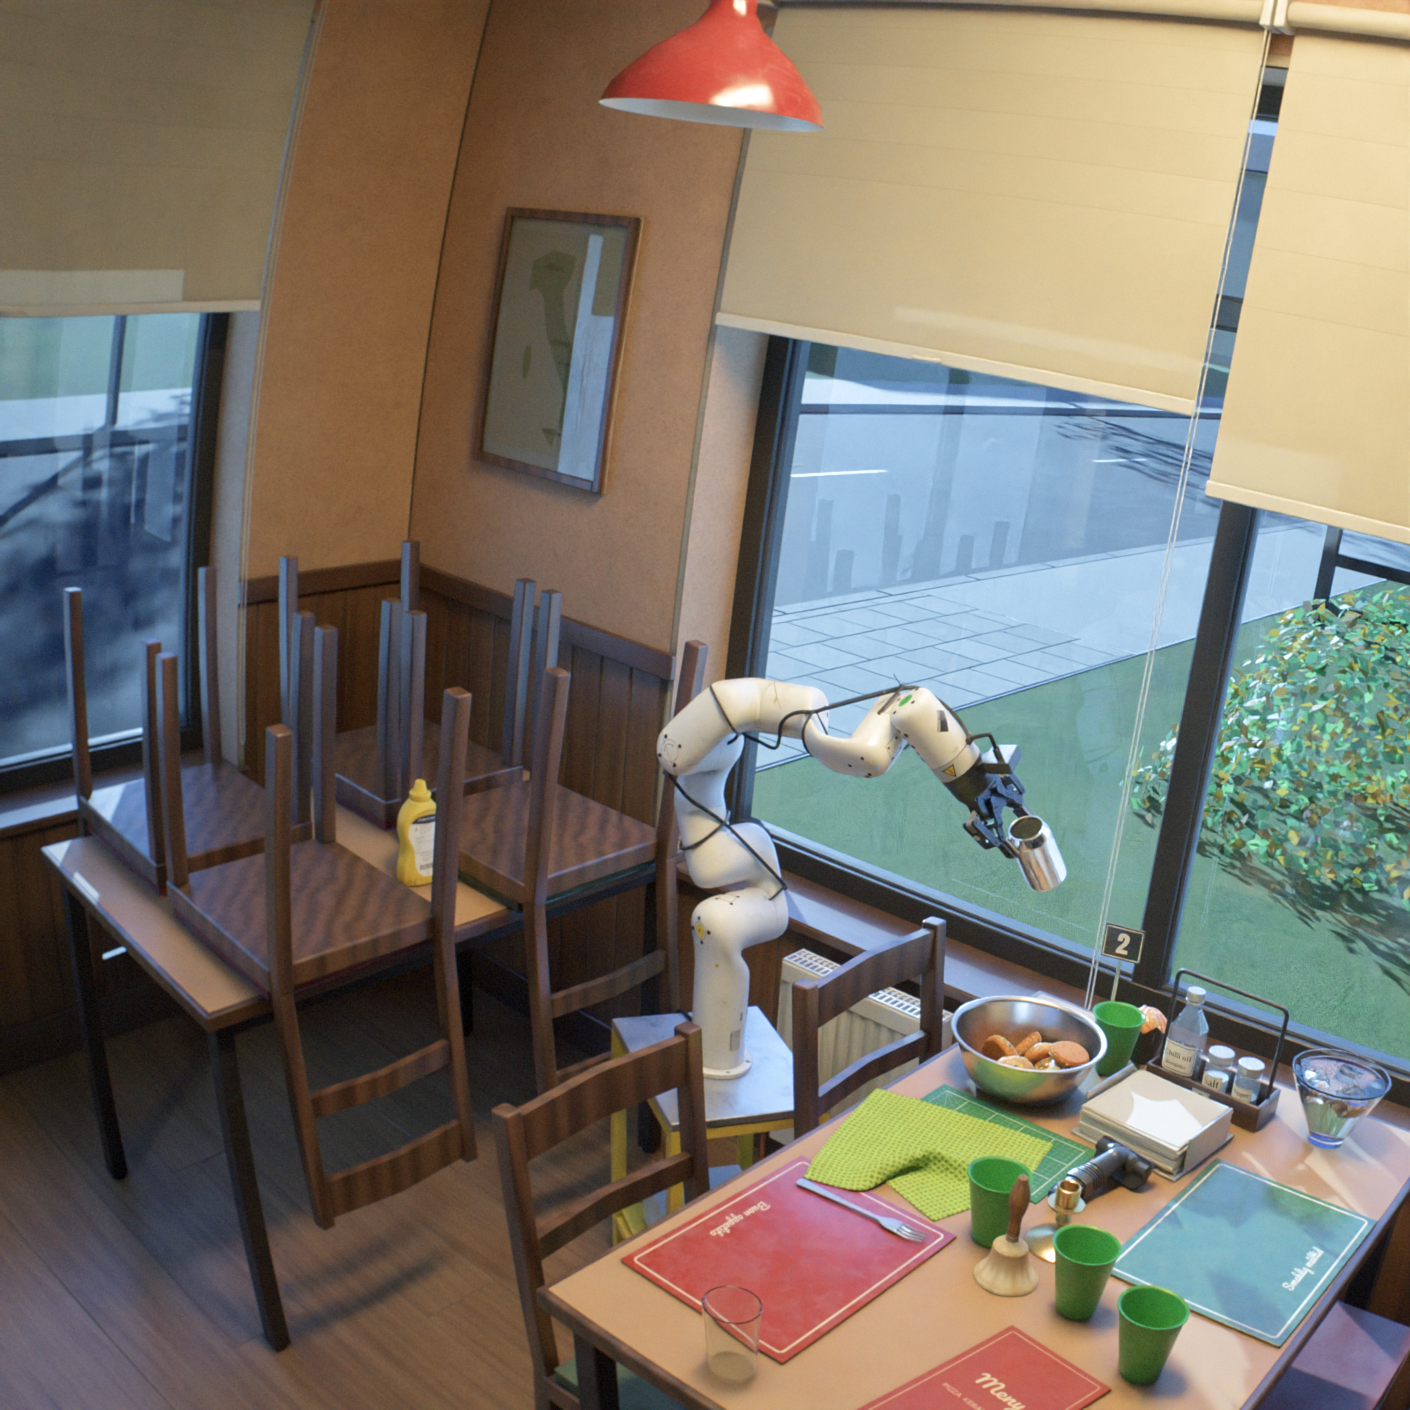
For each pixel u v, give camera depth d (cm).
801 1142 197.0
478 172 313.2
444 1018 223.1
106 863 211.3
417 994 337.5
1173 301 243.3
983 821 226.3
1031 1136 210.6
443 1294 235.7
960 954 298.1
